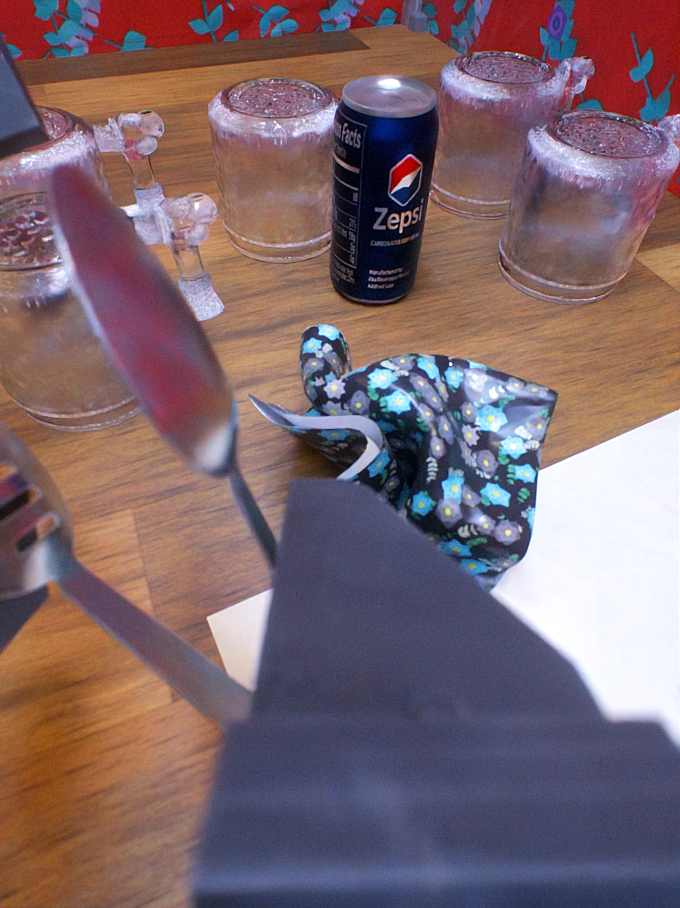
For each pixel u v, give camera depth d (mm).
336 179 337
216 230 445
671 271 424
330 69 672
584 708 54
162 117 575
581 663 239
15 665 233
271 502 287
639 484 299
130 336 77
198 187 487
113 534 273
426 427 231
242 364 350
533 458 256
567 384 345
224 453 95
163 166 509
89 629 244
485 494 242
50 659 235
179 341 87
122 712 223
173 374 83
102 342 73
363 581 77
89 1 649
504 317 385
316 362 269
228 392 99
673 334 378
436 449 230
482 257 430
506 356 360
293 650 63
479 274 416
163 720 222
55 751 214
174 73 651
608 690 233
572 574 265
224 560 266
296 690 57
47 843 196
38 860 193
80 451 304
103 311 74
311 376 261
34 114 117
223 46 713
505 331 376
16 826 199
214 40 721
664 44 471
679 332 379
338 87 637
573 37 552
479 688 57
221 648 239
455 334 372
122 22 674
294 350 359
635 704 229
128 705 225
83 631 243
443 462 232
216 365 98
